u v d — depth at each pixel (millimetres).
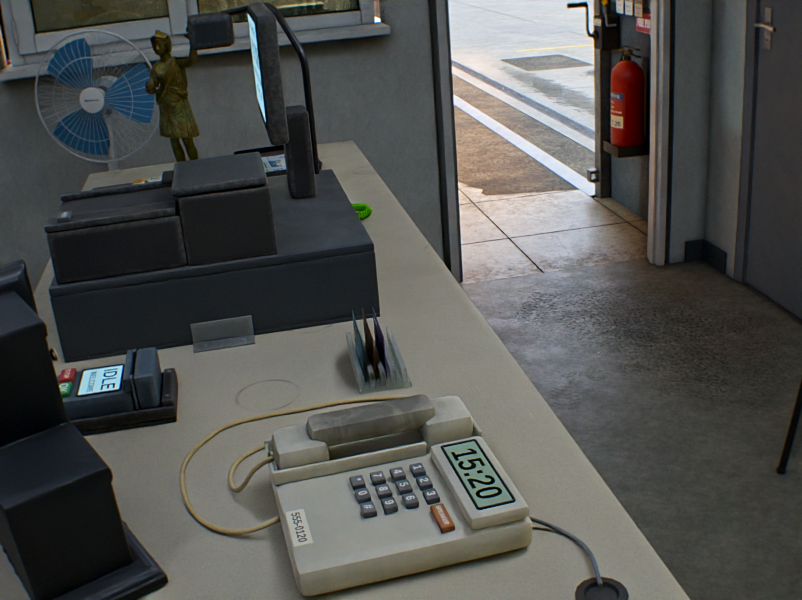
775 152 3206
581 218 4432
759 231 3393
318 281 1188
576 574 722
